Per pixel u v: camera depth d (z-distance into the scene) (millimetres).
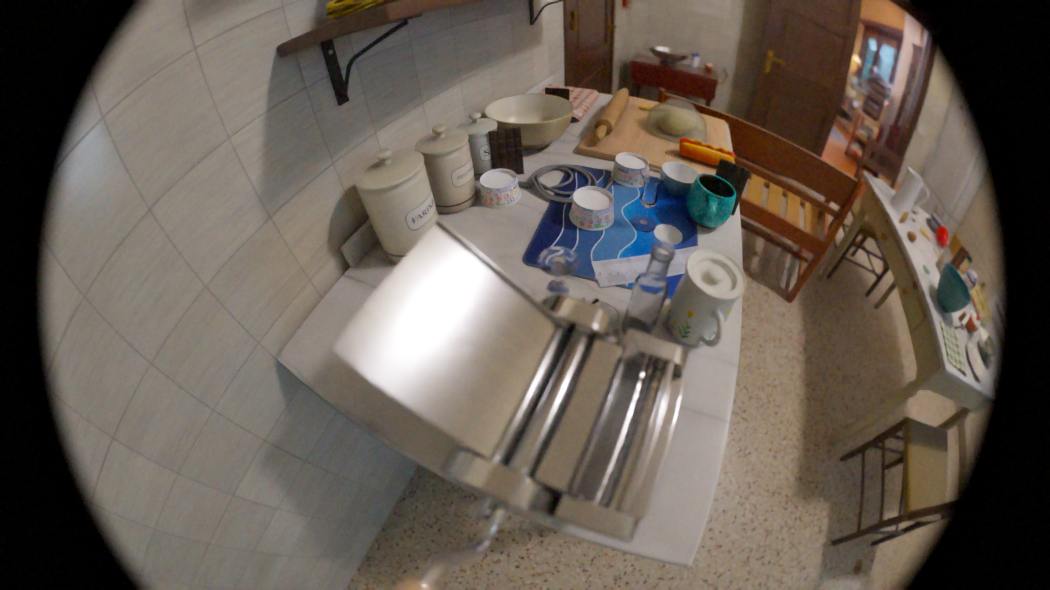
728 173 593
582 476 241
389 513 1034
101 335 178
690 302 409
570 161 798
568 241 613
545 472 267
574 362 335
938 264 610
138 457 223
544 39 1032
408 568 901
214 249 348
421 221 552
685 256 575
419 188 515
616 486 272
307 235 512
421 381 268
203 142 277
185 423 324
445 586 862
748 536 856
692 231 617
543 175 761
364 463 837
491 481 252
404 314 279
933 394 912
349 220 595
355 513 832
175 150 240
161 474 263
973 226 777
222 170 322
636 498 262
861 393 1097
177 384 311
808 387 1191
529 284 559
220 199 335
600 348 341
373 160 527
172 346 300
